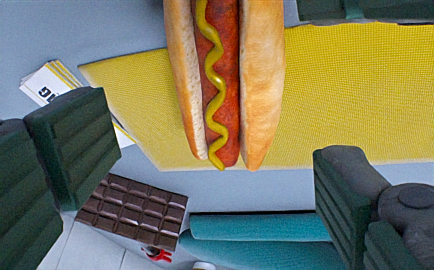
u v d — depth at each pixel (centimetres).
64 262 54.4
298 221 36.0
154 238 35.6
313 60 19.8
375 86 20.3
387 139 24.0
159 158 32.5
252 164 21.4
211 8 13.4
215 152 21.2
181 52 15.8
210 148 20.4
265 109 18.0
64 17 20.6
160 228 36.7
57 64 24.3
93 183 6.8
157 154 31.9
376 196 6.1
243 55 14.9
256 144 19.9
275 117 19.5
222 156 21.3
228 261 39.7
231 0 13.4
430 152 24.2
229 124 19.2
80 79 25.7
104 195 36.8
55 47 23.1
